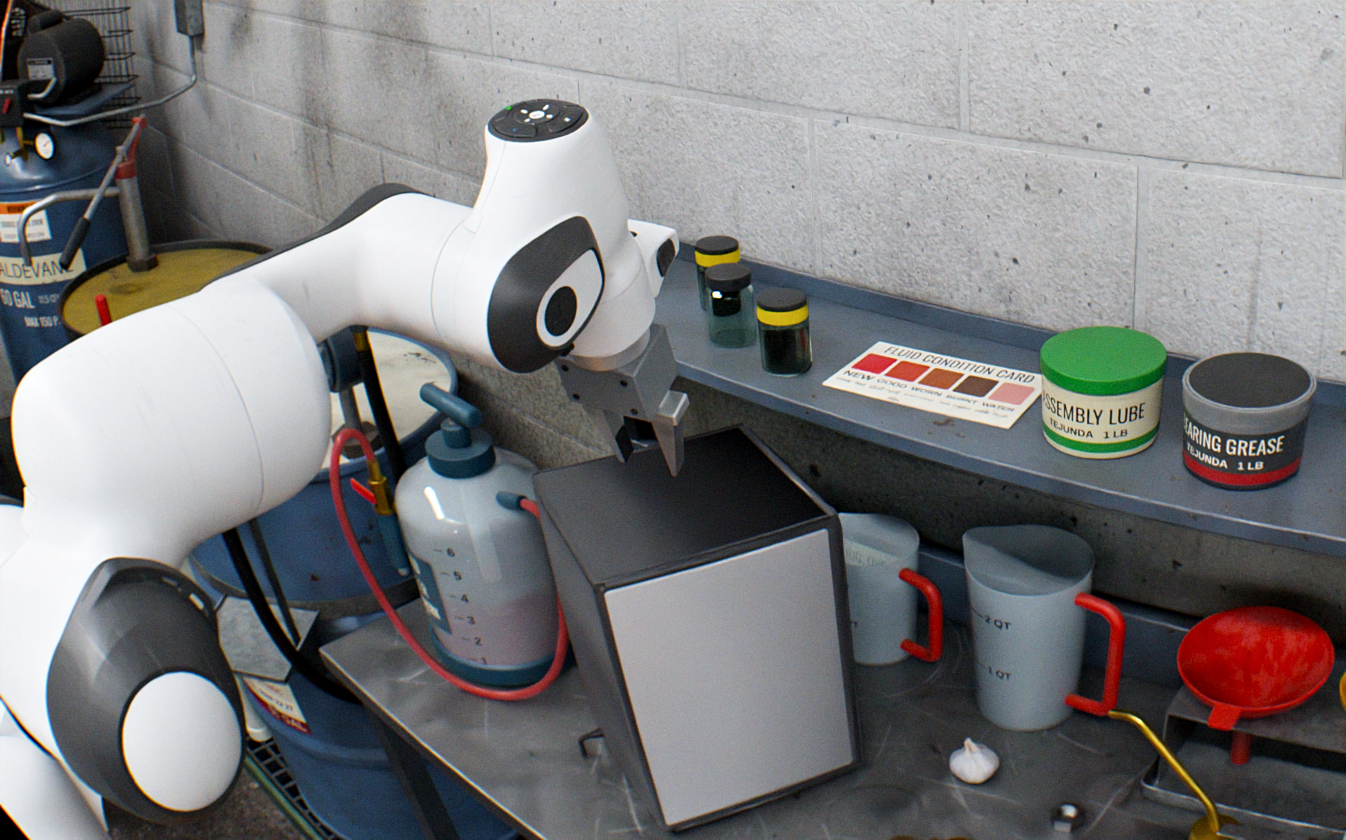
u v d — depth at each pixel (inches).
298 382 17.34
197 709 11.18
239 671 42.46
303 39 77.62
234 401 15.69
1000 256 47.50
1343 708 36.30
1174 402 40.69
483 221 25.46
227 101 88.87
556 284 25.45
